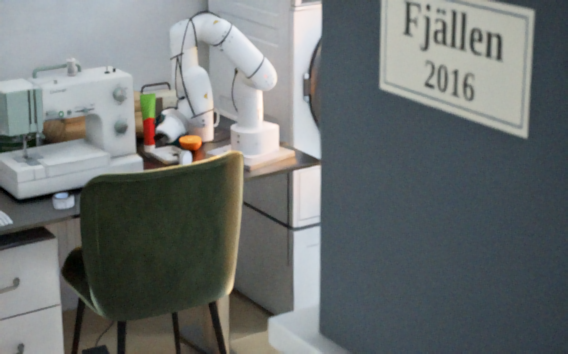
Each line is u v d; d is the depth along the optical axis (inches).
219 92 178.56
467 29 24.45
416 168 26.61
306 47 160.89
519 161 23.80
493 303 25.13
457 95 25.03
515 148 23.84
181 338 169.28
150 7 174.13
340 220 29.47
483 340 25.59
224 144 155.01
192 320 174.82
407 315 27.75
